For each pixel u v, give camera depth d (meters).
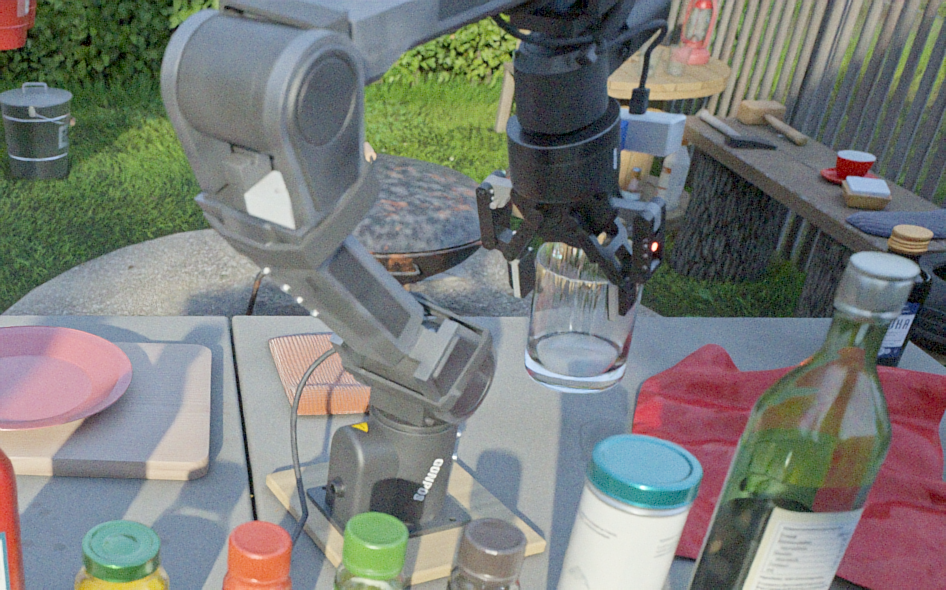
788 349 1.074
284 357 1.036
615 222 0.781
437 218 2.497
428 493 0.776
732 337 1.097
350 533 0.636
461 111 5.213
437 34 0.572
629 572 0.621
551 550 0.790
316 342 1.053
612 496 0.603
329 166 0.523
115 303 3.264
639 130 0.776
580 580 0.643
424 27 0.558
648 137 0.773
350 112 0.517
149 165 4.444
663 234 0.757
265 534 0.638
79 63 5.503
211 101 0.517
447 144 4.741
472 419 0.953
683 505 0.595
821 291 2.767
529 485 0.863
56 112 4.162
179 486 0.862
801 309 2.866
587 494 0.625
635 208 0.743
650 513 0.597
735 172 3.252
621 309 0.808
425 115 5.159
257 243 0.561
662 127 0.764
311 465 0.867
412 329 0.676
